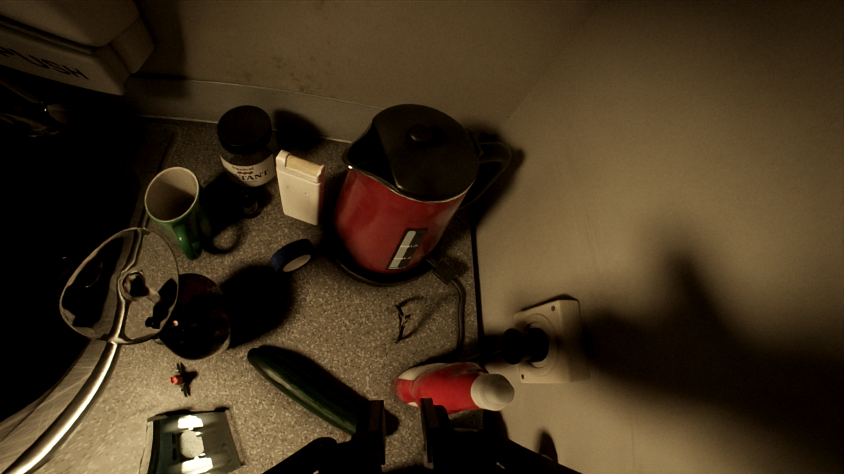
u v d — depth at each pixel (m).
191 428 0.265
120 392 0.254
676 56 0.230
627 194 0.278
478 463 0.125
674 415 0.193
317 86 0.428
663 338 0.222
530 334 0.315
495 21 0.352
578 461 0.269
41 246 0.384
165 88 0.363
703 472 0.156
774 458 0.128
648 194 0.256
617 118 0.297
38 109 0.290
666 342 0.219
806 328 0.126
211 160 0.428
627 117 0.284
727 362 0.167
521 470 0.106
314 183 0.355
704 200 0.206
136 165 0.366
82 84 0.244
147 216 0.350
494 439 0.129
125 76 0.264
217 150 0.438
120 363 0.264
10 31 0.212
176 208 0.367
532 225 0.417
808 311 0.127
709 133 0.203
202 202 0.330
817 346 0.121
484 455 0.125
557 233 0.367
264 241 0.415
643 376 0.231
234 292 0.371
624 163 0.285
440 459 0.108
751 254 0.166
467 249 0.533
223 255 0.384
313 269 0.426
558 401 0.319
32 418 0.231
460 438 0.137
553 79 0.405
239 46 0.344
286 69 0.393
